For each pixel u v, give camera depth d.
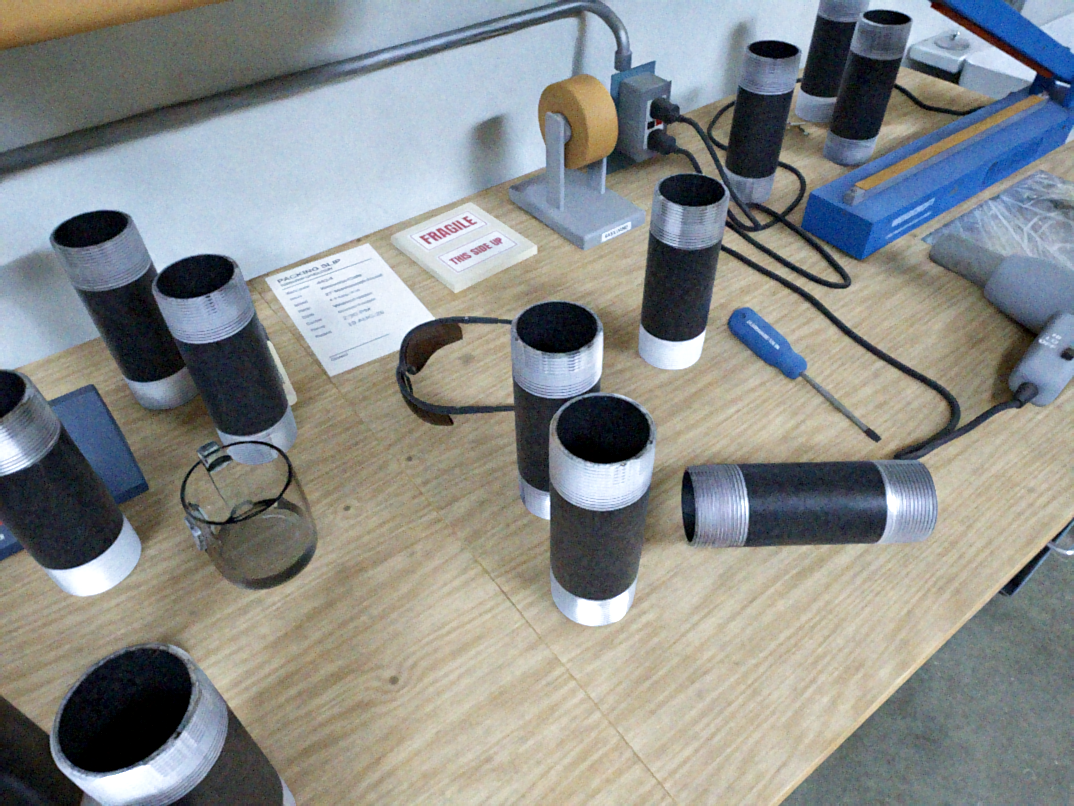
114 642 0.600
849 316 0.872
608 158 1.093
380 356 0.836
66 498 0.562
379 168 0.989
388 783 0.522
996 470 0.708
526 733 0.545
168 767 0.356
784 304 0.890
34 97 0.721
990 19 0.856
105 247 0.649
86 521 0.584
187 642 0.599
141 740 0.427
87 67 0.733
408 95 0.955
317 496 0.700
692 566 0.640
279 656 0.589
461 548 0.657
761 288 0.912
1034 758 1.397
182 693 0.422
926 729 1.437
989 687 1.492
